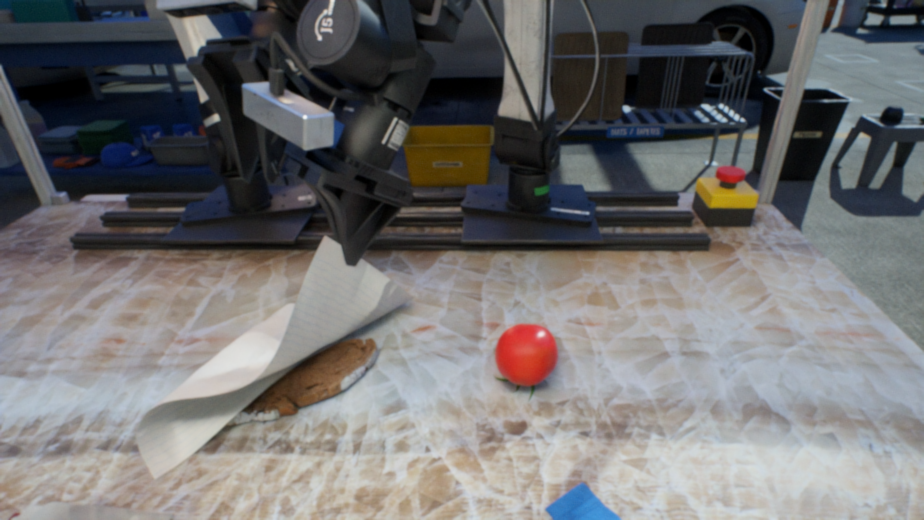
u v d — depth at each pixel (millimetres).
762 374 559
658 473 461
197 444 493
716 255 762
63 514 433
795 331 616
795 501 435
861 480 450
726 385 547
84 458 489
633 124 2929
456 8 452
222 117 534
